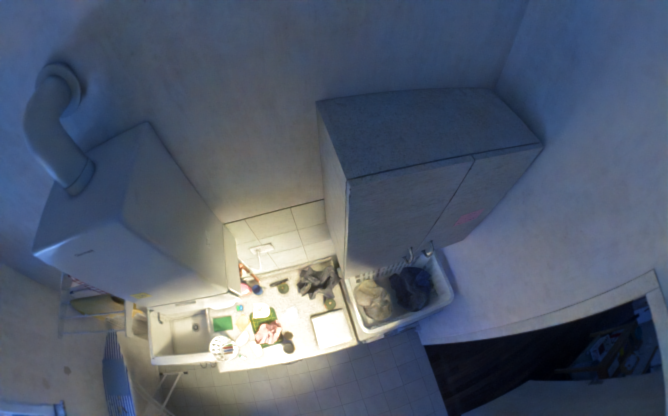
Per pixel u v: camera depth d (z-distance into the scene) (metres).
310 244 1.357
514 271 0.851
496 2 0.431
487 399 1.736
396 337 2.141
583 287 0.512
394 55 0.554
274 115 0.619
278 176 0.831
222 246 0.864
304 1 0.384
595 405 0.673
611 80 0.298
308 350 1.313
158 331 1.394
